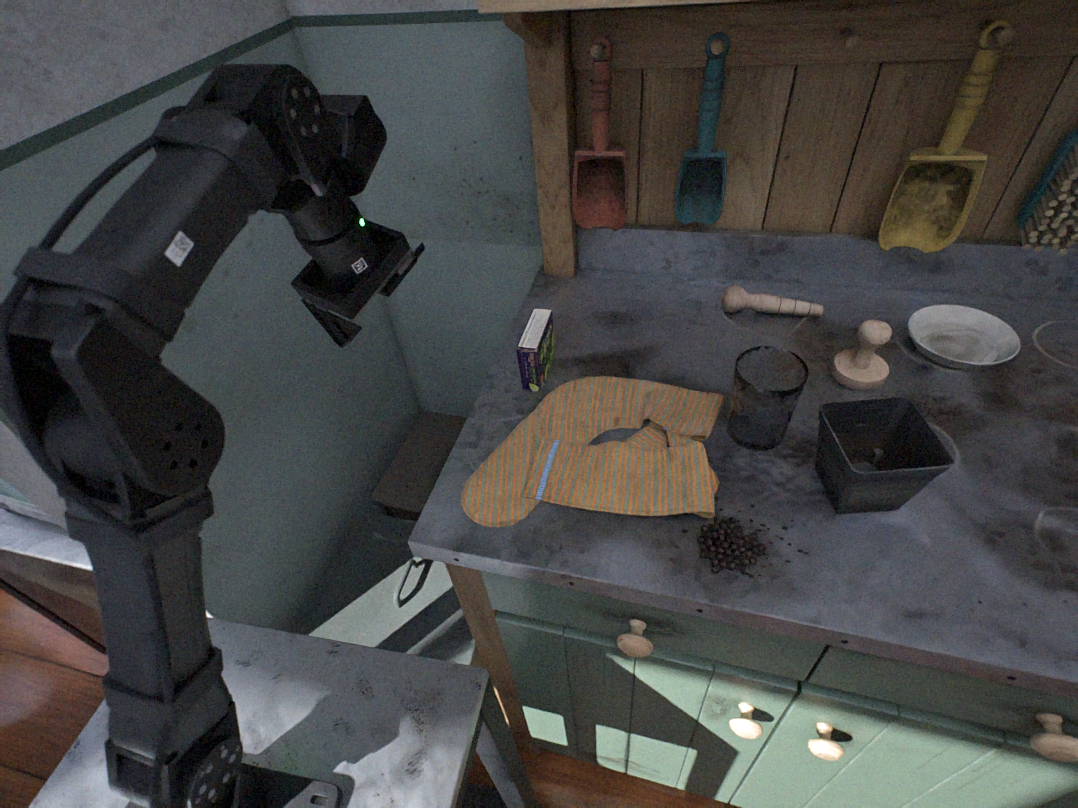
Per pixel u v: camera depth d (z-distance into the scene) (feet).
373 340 3.853
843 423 1.956
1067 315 2.535
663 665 2.271
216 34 2.408
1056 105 2.189
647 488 2.058
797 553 1.850
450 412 4.606
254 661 2.007
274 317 2.927
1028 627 1.637
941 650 1.612
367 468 3.989
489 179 3.102
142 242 1.107
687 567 1.848
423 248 1.985
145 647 1.259
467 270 3.568
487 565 1.973
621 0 1.822
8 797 4.081
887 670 1.837
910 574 1.771
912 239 2.513
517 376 2.569
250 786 1.651
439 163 3.115
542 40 2.231
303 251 3.076
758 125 2.486
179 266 1.167
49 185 1.880
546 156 2.675
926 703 1.918
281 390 3.046
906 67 2.220
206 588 2.727
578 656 2.438
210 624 2.120
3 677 4.694
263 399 2.926
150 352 1.123
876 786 2.556
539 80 2.454
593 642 2.299
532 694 2.951
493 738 2.107
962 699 1.838
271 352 2.938
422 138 3.041
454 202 3.257
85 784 1.788
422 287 3.762
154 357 1.146
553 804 3.749
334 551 3.727
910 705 1.957
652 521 1.979
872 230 2.668
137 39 2.098
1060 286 2.578
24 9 1.766
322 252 1.681
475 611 2.494
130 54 2.080
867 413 1.933
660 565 1.861
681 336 2.666
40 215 1.866
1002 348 2.388
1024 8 1.992
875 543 1.853
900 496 1.840
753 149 2.557
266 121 1.320
